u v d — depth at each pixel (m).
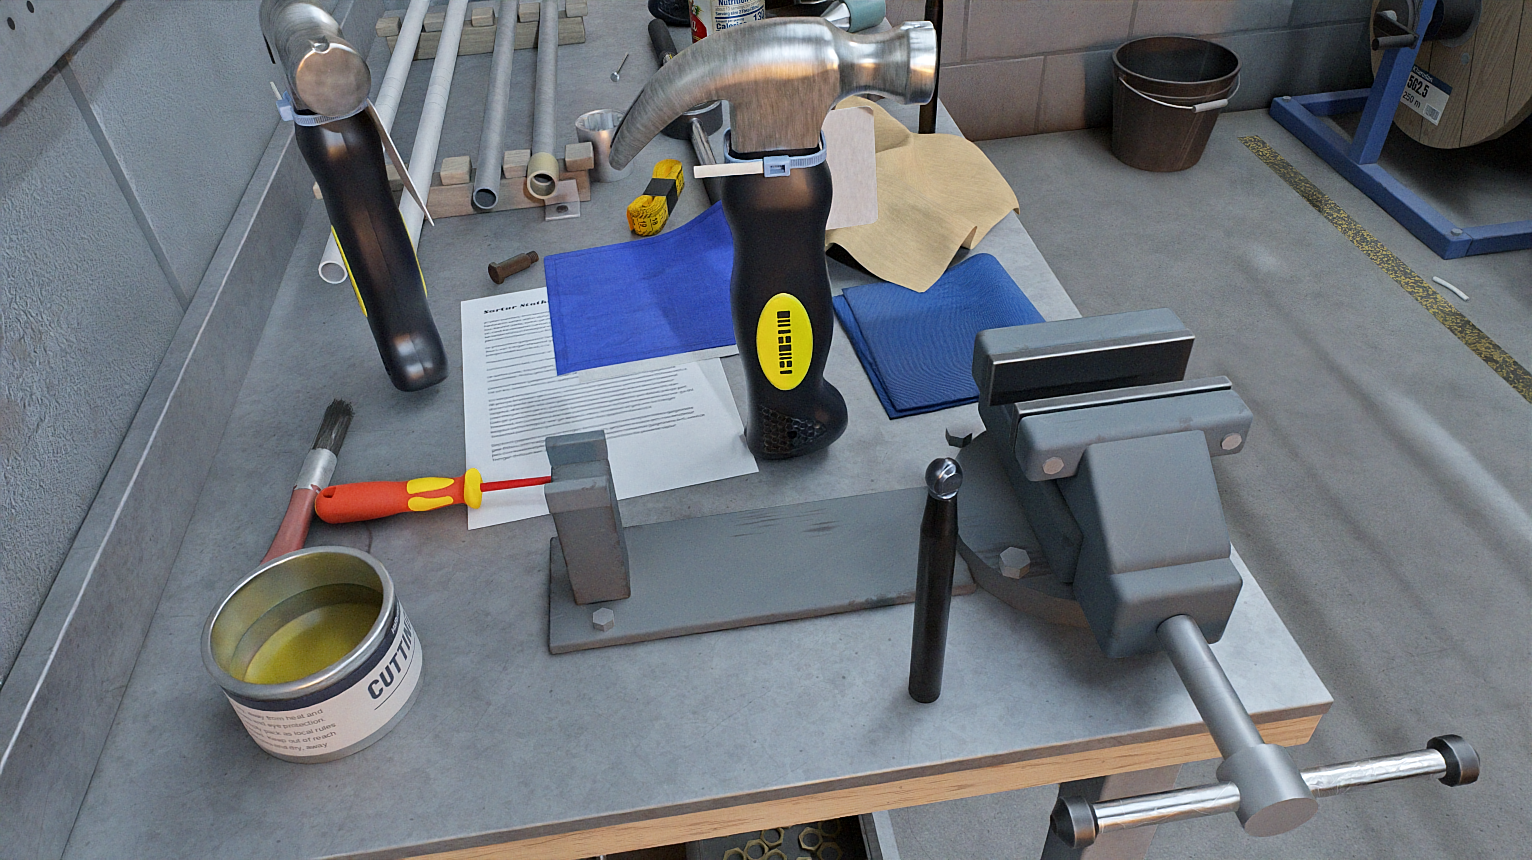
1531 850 1.319
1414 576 1.657
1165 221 2.503
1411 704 1.485
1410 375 2.027
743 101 0.490
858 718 0.506
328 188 0.607
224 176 0.802
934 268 0.781
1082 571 0.508
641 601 0.558
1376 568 1.673
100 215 0.618
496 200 0.844
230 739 0.516
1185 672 0.459
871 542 0.581
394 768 0.499
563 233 0.872
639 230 0.858
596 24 1.237
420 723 0.517
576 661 0.540
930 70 0.484
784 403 0.612
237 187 0.825
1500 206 2.473
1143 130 2.620
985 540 0.562
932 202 0.790
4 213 0.527
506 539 0.609
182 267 0.713
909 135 0.875
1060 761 0.503
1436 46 2.424
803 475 0.636
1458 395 1.976
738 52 0.479
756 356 0.588
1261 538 1.734
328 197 0.614
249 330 0.760
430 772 0.496
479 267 0.838
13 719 0.460
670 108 0.491
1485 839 1.333
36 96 0.568
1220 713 0.438
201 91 0.781
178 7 0.761
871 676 0.524
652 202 0.862
